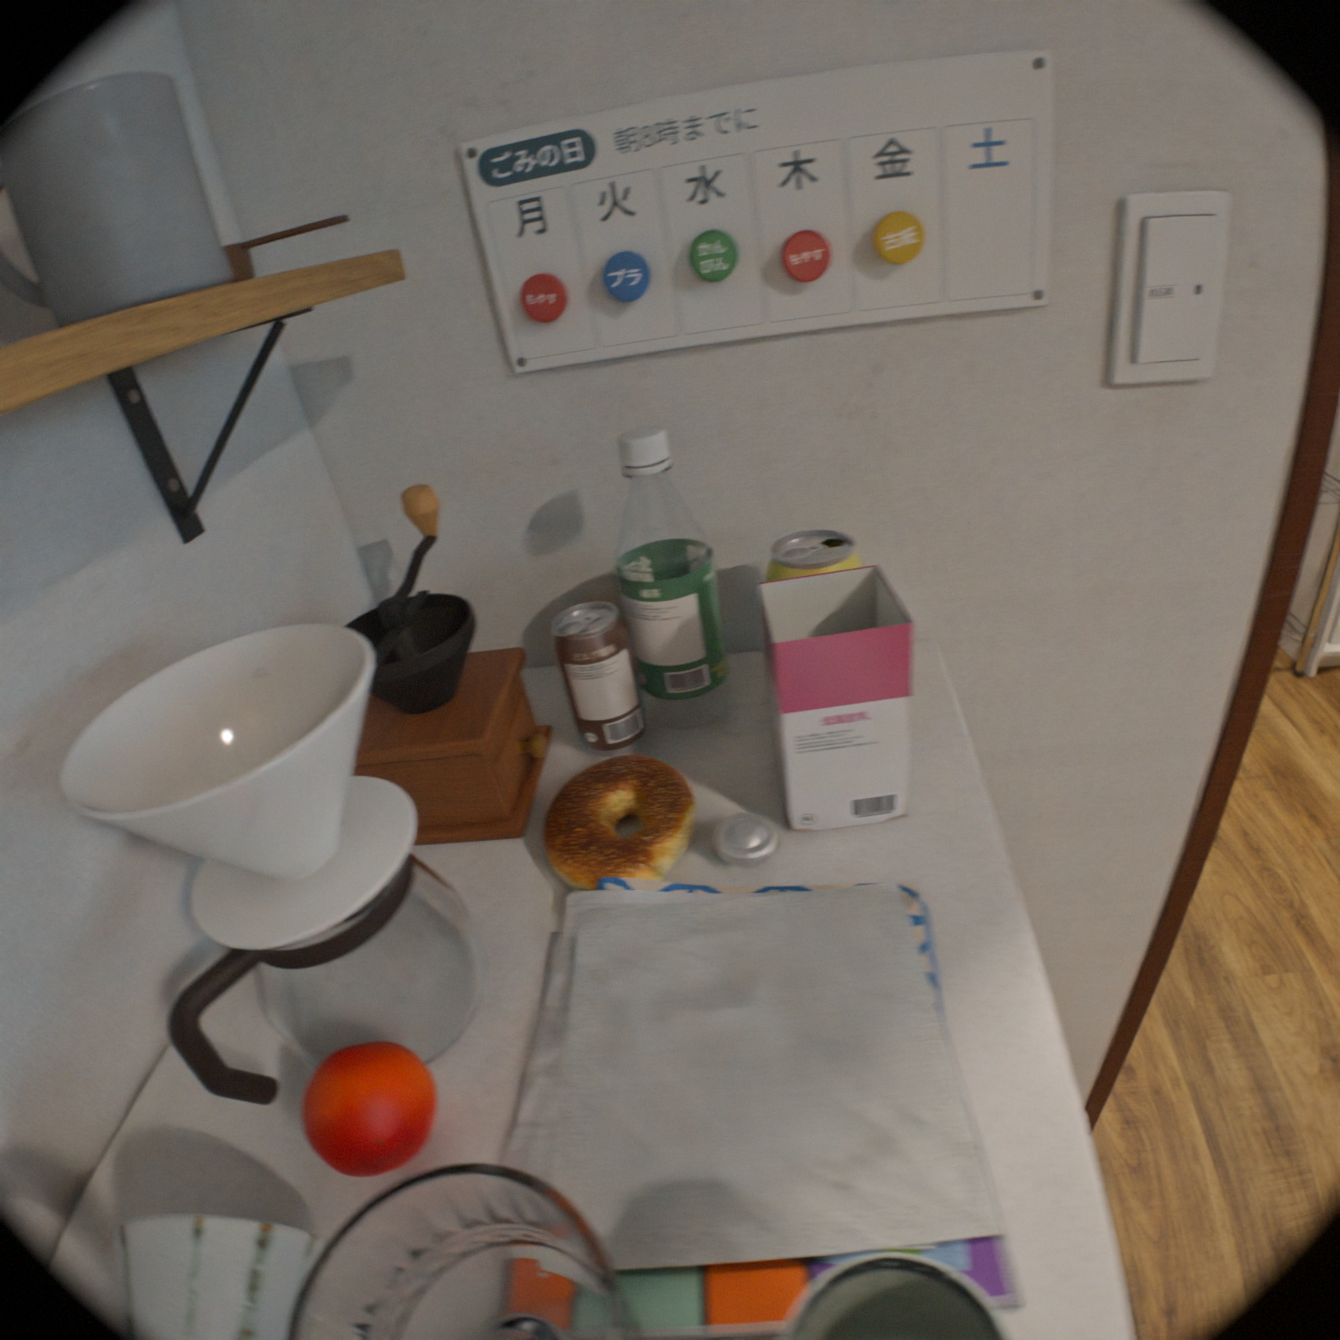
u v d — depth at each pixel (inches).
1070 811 27.07
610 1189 11.27
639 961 14.90
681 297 18.80
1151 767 25.53
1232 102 14.61
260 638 13.09
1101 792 26.41
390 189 18.22
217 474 18.31
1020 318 18.26
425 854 18.89
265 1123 13.17
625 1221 10.82
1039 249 17.08
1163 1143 38.99
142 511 15.91
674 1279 10.15
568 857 16.79
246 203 18.66
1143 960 31.40
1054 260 17.38
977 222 16.96
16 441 12.79
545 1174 11.64
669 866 16.87
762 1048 12.94
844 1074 12.28
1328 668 70.58
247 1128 13.11
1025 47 14.89
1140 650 23.06
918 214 17.04
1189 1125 39.44
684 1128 11.95
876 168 16.61
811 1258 10.08
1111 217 16.63
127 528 15.48
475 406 21.29
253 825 10.19
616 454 21.61
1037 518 21.15
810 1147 11.36
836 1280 8.01
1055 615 22.77
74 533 14.12
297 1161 12.48
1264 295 16.95
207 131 17.61
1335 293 16.34
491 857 18.44
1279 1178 35.30
